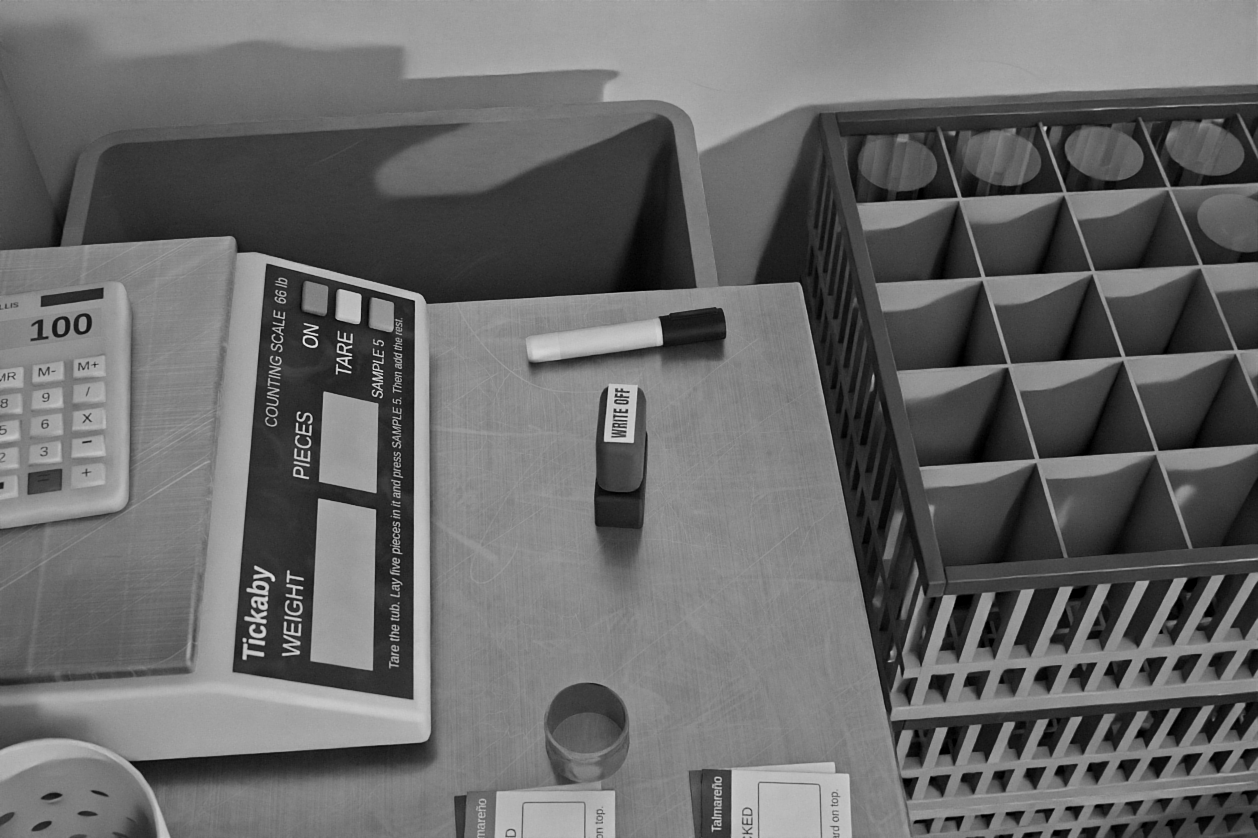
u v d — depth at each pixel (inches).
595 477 36.58
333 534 32.54
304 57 53.04
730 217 60.74
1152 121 56.75
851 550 35.37
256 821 31.36
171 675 29.49
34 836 28.36
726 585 34.78
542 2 52.07
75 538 30.53
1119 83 56.84
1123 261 56.96
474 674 33.42
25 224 54.05
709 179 59.07
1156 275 52.05
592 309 39.78
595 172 53.80
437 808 31.55
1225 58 56.26
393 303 37.18
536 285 57.71
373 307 36.59
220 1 50.95
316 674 30.42
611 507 34.98
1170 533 46.43
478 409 37.81
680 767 32.11
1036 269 56.94
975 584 44.09
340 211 54.20
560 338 38.29
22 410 31.69
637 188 54.51
